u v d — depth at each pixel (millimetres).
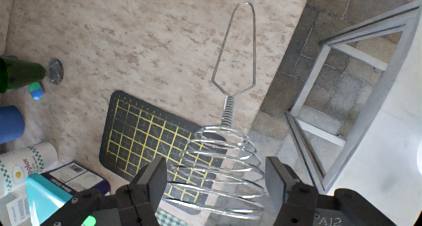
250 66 309
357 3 985
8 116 438
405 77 321
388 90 338
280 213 70
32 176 344
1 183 316
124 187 94
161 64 346
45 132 457
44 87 431
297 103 1030
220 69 321
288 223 64
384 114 341
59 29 392
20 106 470
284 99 1176
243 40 304
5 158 349
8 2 406
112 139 399
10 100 479
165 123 361
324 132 1020
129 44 355
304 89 1010
